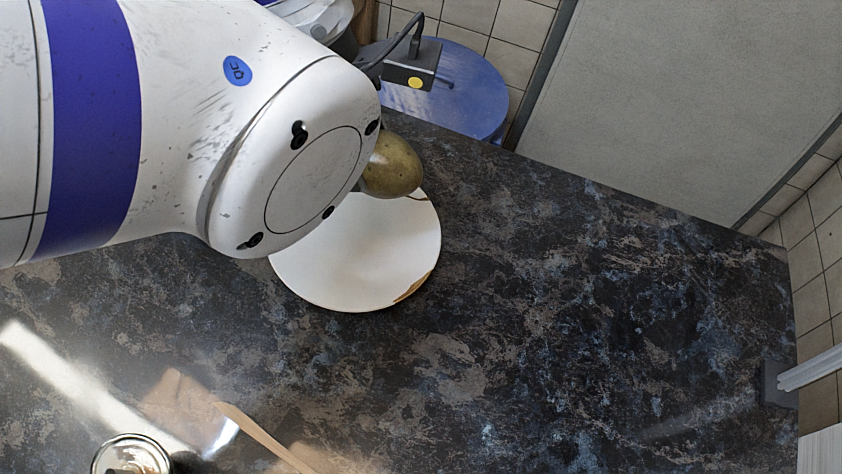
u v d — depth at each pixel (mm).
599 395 432
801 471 421
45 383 390
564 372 454
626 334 485
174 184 143
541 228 595
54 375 399
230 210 162
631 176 1402
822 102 971
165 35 144
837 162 1052
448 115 1104
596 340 481
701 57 1072
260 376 436
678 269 550
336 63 188
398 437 401
